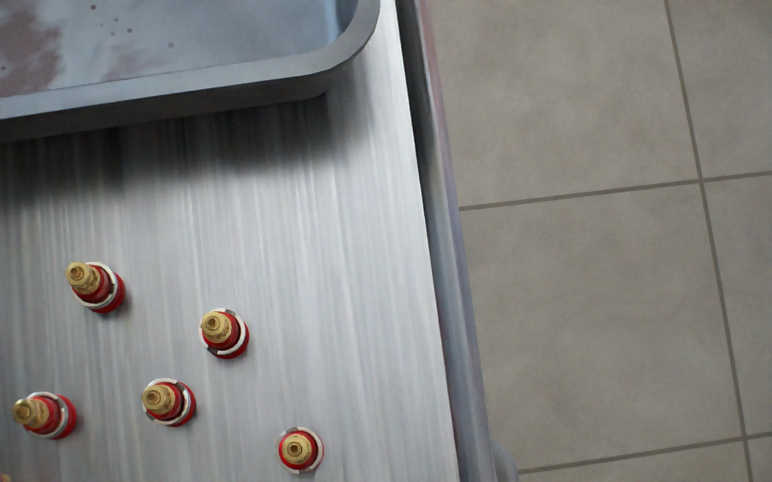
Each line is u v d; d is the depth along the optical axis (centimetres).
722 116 134.0
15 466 36.4
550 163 132.2
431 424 37.1
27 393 36.9
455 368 37.2
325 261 38.0
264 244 38.1
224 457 36.7
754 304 129.8
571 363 127.9
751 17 136.6
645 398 127.4
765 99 134.6
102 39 39.1
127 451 36.6
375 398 37.2
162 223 38.1
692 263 130.5
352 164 38.7
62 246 37.9
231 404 37.0
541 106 133.5
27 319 37.3
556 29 135.4
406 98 39.2
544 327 128.6
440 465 36.9
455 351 37.3
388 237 38.2
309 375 37.3
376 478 36.7
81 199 38.2
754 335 129.1
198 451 36.7
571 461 125.8
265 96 37.2
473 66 134.2
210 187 38.4
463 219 130.7
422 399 37.3
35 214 38.0
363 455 36.9
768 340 129.0
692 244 130.9
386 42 39.5
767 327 129.3
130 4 39.3
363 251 38.1
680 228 131.2
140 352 37.3
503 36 135.1
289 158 38.7
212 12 39.4
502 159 132.2
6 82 38.7
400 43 39.6
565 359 128.0
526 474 125.4
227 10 39.4
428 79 38.9
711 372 128.2
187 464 36.6
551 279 129.7
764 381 128.1
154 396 33.3
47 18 39.2
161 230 38.1
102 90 33.2
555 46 135.0
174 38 39.1
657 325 129.0
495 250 130.1
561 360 127.9
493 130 132.8
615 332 128.7
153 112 37.0
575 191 131.7
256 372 37.3
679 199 131.9
